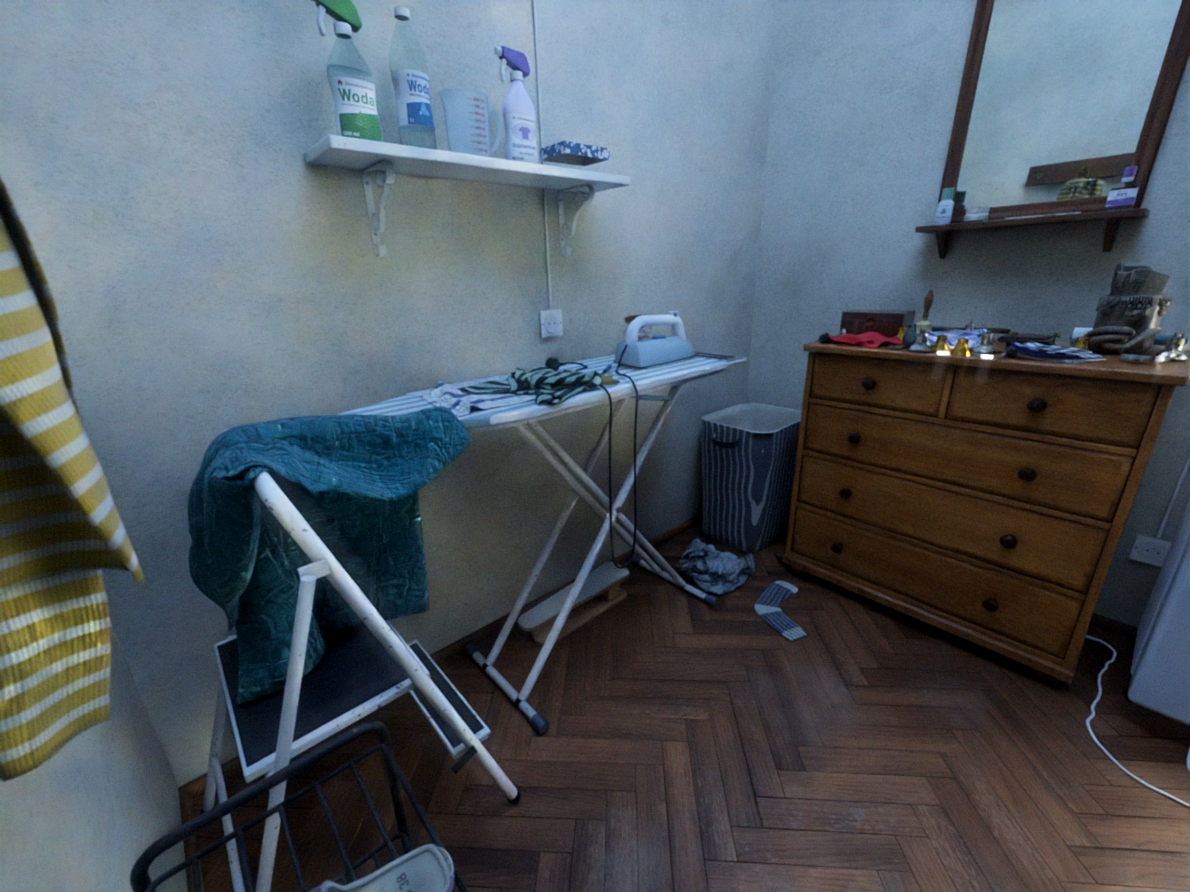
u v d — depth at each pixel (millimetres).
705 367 1450
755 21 1871
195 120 937
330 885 526
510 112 1220
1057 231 1516
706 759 1241
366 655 983
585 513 1876
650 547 1672
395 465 946
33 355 357
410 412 1069
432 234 1268
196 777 1199
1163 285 1258
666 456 2127
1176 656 1201
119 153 884
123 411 963
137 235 921
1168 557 1386
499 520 1617
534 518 1714
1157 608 1281
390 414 1058
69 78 830
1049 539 1336
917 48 1659
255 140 1000
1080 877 993
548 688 1465
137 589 1041
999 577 1441
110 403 949
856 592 1767
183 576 1087
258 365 1088
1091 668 1488
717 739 1292
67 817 558
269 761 779
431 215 1256
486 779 1208
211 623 1143
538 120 1388
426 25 1153
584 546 1915
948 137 1652
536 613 1626
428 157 1050
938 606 1583
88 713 455
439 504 1458
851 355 1580
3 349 341
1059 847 1043
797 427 2038
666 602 1827
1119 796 1138
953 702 1384
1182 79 1291
